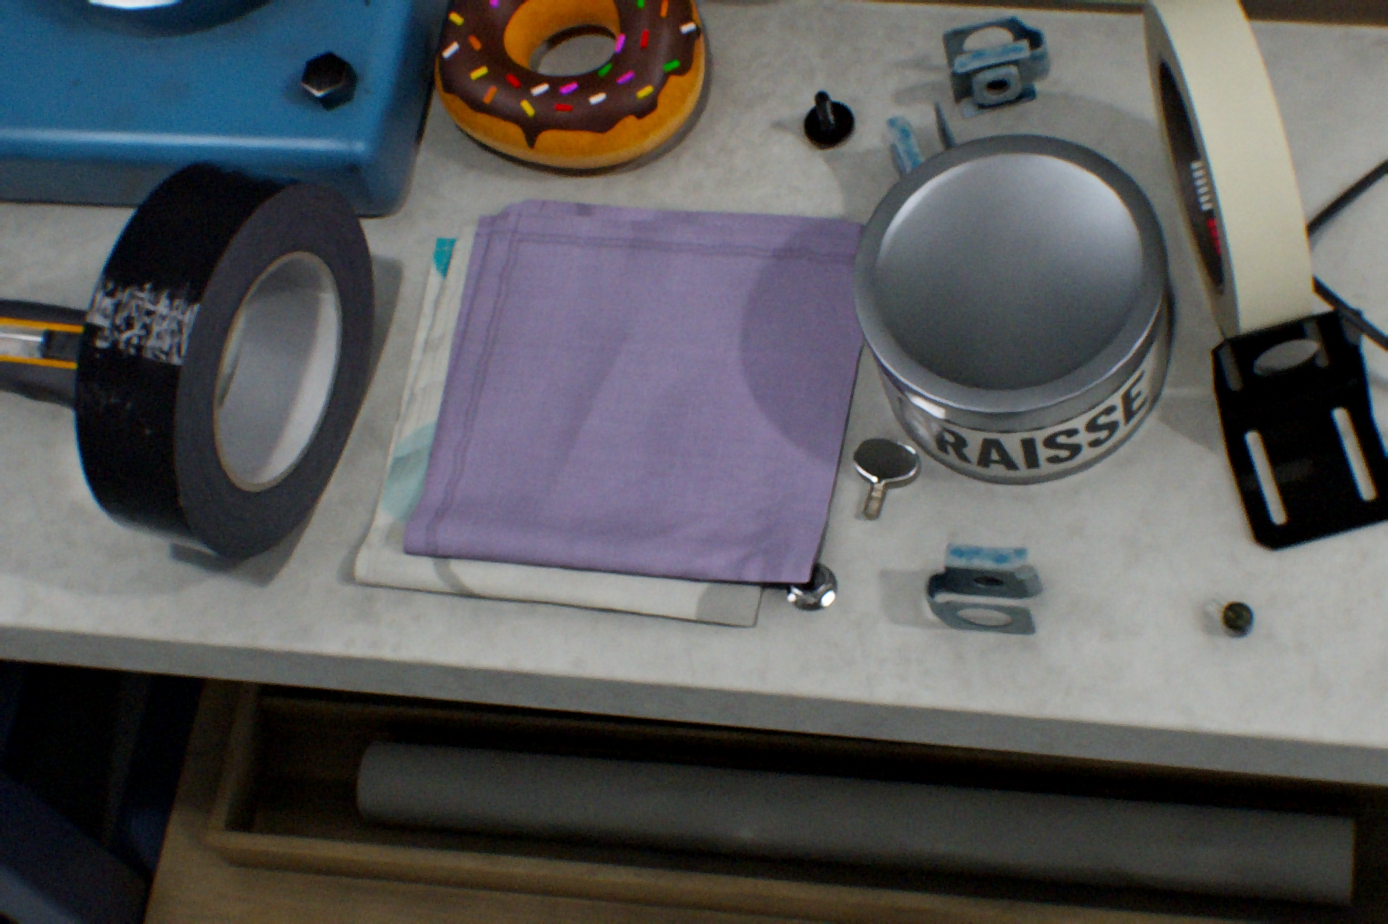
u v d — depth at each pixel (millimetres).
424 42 996
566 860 1567
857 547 893
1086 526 879
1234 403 877
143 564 947
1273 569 859
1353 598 849
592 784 1531
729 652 886
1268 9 940
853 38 982
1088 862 1458
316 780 1623
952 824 1477
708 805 1511
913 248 871
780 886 1486
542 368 938
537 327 946
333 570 930
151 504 859
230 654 936
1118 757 878
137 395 838
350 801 1612
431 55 1004
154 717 1693
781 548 884
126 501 865
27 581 954
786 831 1500
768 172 964
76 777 1890
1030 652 864
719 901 1513
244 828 1603
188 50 986
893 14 983
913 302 863
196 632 931
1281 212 806
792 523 891
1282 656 846
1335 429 873
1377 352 884
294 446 921
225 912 1603
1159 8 836
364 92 962
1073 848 1459
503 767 1549
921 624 876
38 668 1744
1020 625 859
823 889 1480
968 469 887
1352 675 838
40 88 993
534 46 993
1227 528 868
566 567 904
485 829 1554
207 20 984
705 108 982
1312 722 834
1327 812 1487
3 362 978
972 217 872
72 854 1522
